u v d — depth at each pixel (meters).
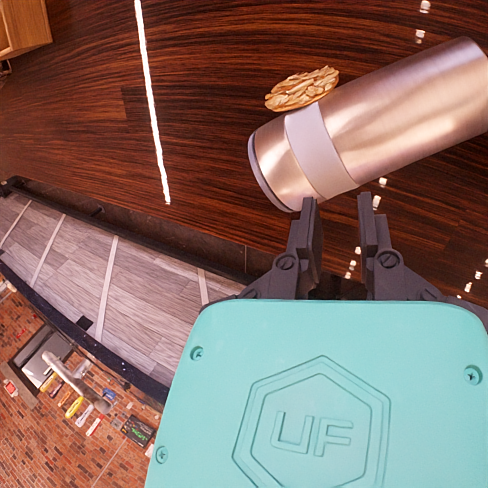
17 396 3.655
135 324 1.581
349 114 0.148
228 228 0.373
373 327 0.067
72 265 1.975
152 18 0.217
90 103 0.336
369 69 0.173
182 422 0.069
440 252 0.239
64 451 3.100
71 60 0.295
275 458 0.053
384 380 0.056
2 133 0.539
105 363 1.139
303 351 0.070
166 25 0.217
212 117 0.272
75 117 0.370
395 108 0.131
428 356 0.055
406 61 0.125
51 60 0.309
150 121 0.312
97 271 1.924
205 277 1.869
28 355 4.521
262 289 0.116
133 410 3.731
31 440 3.129
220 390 0.071
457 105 0.111
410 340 0.060
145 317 1.620
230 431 0.061
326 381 0.063
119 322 1.589
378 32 0.151
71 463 2.979
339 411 0.056
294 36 0.182
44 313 1.339
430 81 0.114
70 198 2.505
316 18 0.164
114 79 0.290
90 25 0.246
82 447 3.193
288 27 0.179
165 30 0.222
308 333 0.073
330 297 1.192
